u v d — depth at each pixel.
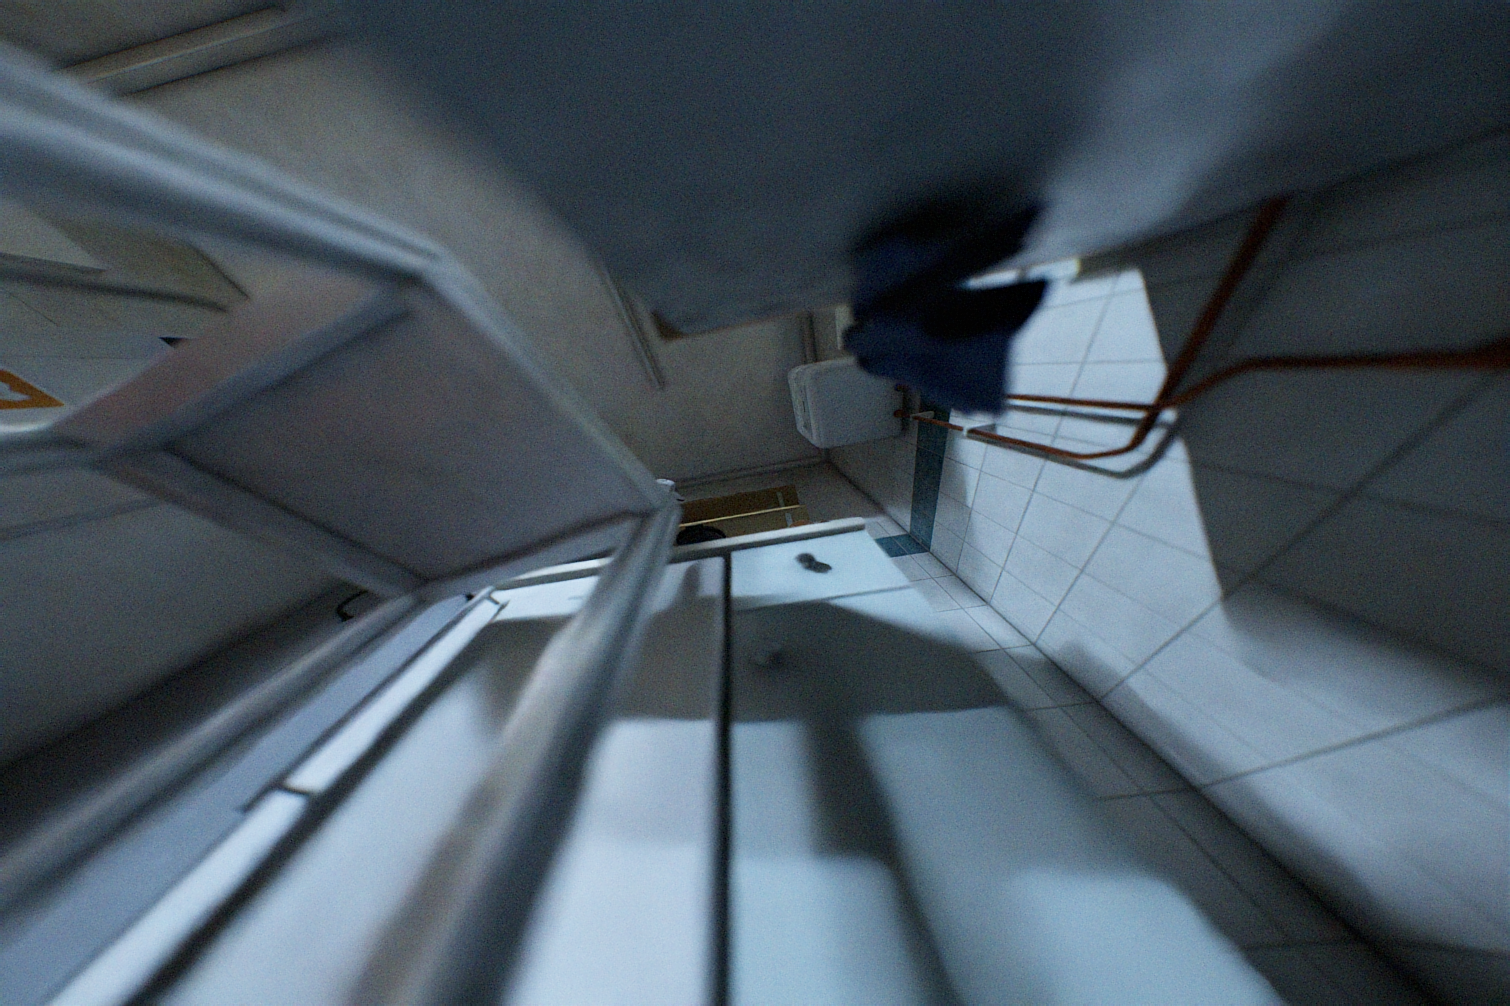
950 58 0.064
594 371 1.848
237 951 0.220
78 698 0.523
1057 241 0.261
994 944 0.174
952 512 0.912
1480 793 0.265
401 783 0.306
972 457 0.759
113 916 0.275
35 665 0.501
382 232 0.206
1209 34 0.071
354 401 0.311
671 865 0.221
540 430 0.341
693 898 0.205
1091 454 0.444
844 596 0.444
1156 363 0.385
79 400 0.595
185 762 0.260
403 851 0.256
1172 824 0.457
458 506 0.398
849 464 1.789
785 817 0.238
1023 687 0.660
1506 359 0.188
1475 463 0.230
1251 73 0.088
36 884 0.205
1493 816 0.262
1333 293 0.264
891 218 0.142
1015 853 0.202
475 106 0.055
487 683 0.403
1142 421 0.390
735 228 0.122
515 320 1.666
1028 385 0.560
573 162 0.072
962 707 0.285
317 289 0.229
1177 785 0.491
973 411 0.235
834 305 0.375
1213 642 0.410
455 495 0.387
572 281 1.577
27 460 0.265
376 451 0.345
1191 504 0.391
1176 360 0.345
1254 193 0.228
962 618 0.844
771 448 2.239
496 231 1.445
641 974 0.182
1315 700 0.339
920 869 0.203
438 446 0.346
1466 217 0.211
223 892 0.252
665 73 0.056
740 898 0.205
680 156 0.077
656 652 0.400
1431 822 0.292
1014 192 0.140
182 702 0.523
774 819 0.238
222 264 1.461
